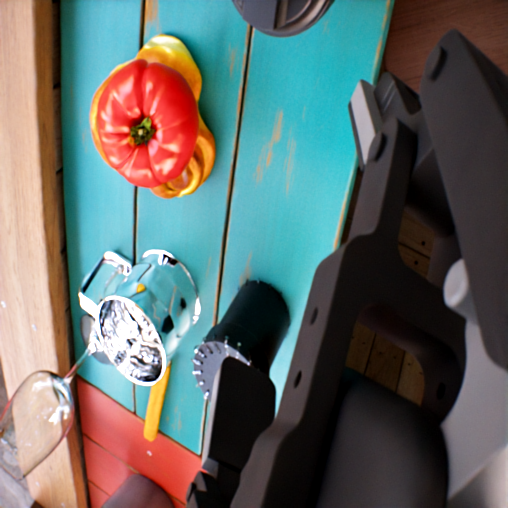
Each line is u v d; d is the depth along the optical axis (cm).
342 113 48.2
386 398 7.2
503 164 5.6
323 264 9.2
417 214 9.9
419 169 9.1
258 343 53.6
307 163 51.9
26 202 65.5
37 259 69.4
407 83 64.8
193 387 73.6
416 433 6.2
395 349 166.5
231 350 51.9
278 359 64.4
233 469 15.3
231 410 16.6
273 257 58.4
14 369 86.0
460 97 7.2
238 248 60.0
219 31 49.9
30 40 53.9
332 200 52.4
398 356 164.5
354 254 8.5
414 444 6.0
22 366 84.0
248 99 51.8
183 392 75.1
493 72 8.0
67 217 70.6
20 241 69.6
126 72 44.6
